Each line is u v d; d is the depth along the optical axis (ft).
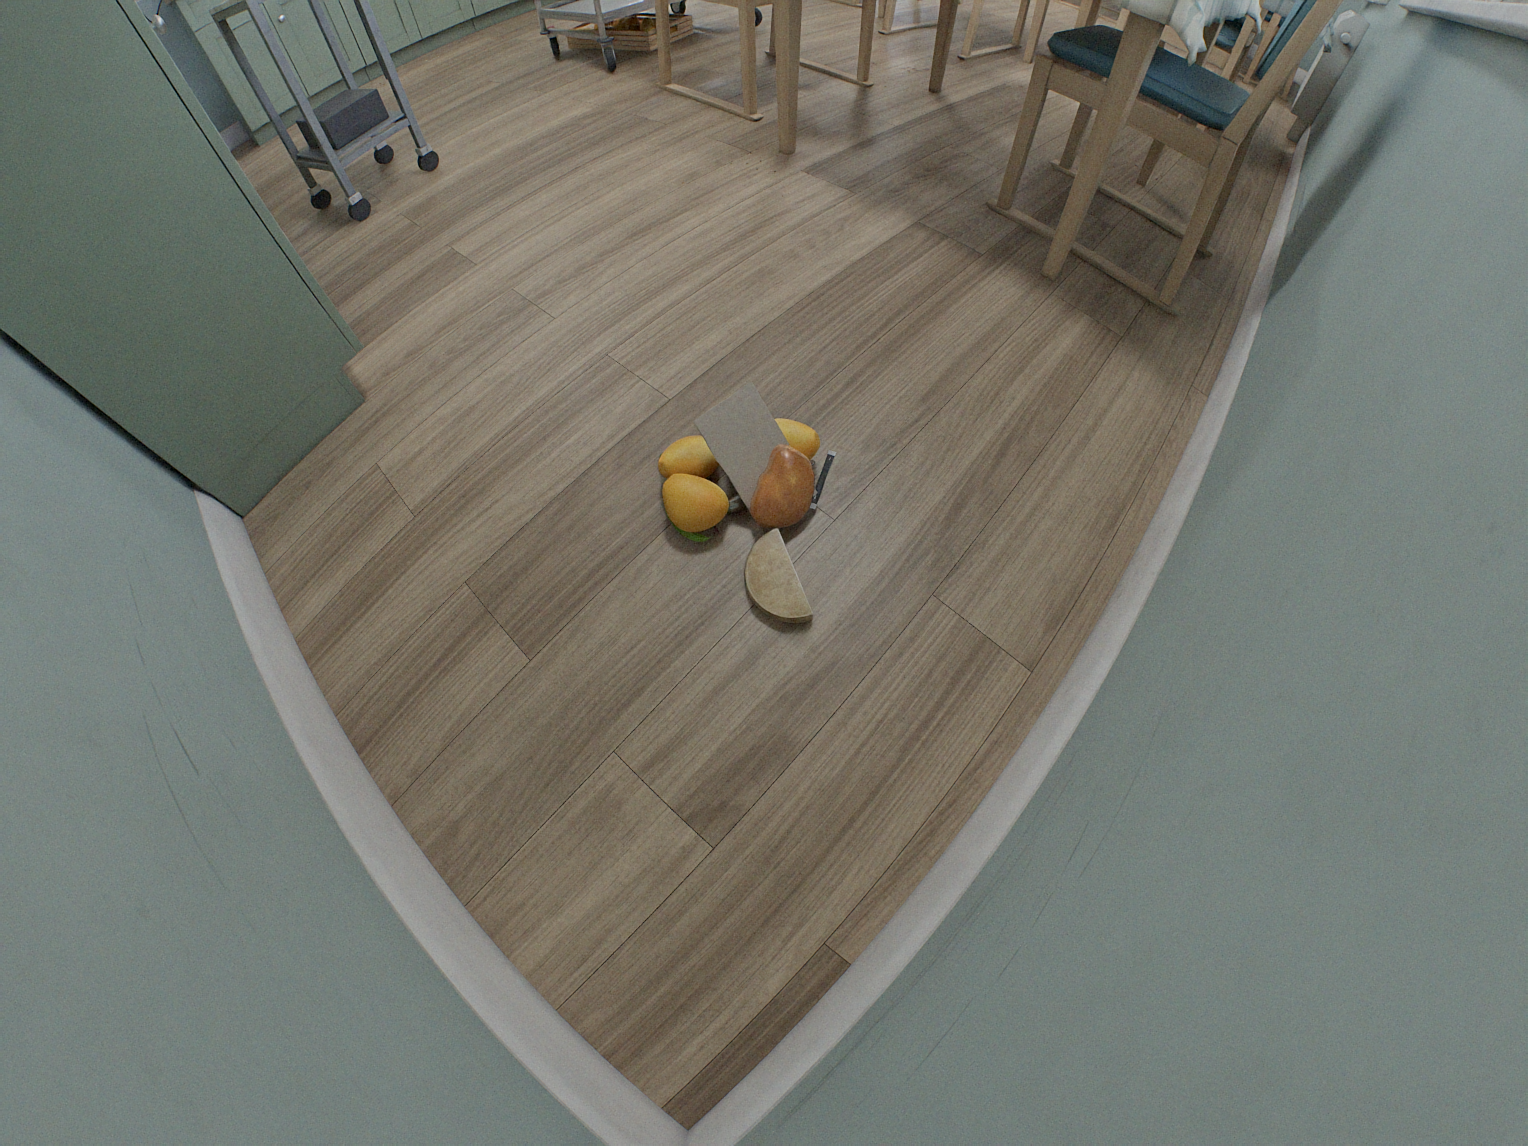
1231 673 1.138
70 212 1.148
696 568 2.667
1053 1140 0.553
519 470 2.904
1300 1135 0.287
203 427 2.269
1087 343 3.378
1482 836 0.324
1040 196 4.201
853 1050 1.378
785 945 1.983
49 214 1.078
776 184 4.118
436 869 2.045
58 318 1.315
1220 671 1.198
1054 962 0.963
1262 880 0.623
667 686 2.431
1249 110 2.176
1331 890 0.488
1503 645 0.414
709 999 1.882
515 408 3.091
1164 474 2.943
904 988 1.485
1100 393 3.188
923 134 4.638
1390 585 0.716
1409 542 0.711
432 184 4.425
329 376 2.829
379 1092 0.904
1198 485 2.447
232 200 1.751
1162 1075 0.505
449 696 2.380
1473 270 0.755
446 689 2.393
